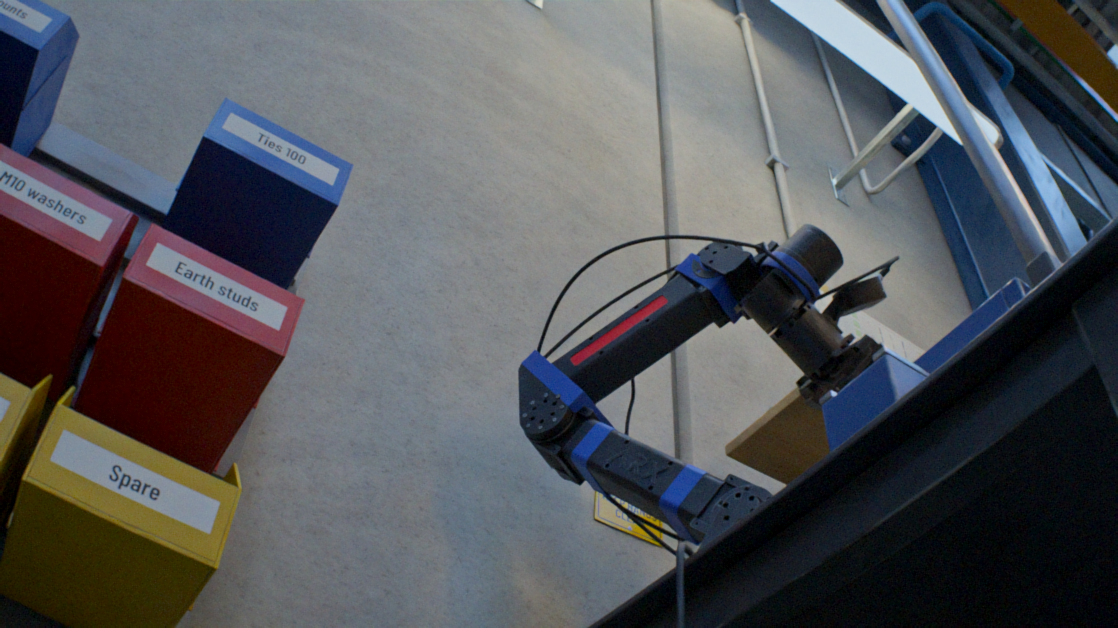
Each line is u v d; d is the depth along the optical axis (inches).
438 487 40.93
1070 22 154.77
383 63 58.77
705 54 90.91
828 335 39.14
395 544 37.85
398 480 39.95
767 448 51.12
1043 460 21.71
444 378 45.17
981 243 97.59
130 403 31.44
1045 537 23.82
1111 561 24.66
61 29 32.46
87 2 46.74
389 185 51.71
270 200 35.02
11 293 28.29
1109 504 22.86
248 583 33.10
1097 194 174.66
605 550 44.05
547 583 40.93
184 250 29.53
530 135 63.13
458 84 62.12
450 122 58.82
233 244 36.53
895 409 20.75
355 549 36.64
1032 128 172.93
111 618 26.38
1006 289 27.20
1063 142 187.18
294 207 35.19
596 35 79.27
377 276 46.85
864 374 23.46
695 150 75.92
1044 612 26.44
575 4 81.01
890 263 40.43
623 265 59.70
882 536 21.20
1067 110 209.28
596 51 77.23
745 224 72.79
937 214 101.15
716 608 24.52
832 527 22.16
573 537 43.46
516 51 69.49
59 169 38.79
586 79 72.95
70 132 40.38
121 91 44.38
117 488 23.35
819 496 22.81
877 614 26.41
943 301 87.18
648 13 89.35
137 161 42.32
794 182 83.52
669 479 35.00
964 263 95.57
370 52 58.74
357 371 42.40
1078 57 159.14
